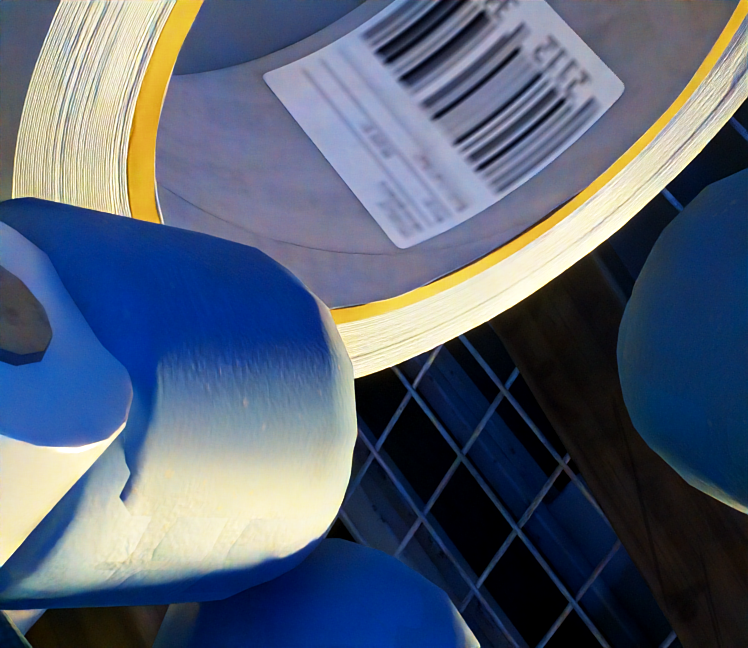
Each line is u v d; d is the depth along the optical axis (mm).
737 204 95
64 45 156
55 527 80
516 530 908
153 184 177
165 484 83
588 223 232
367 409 1241
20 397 74
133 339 82
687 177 1519
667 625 1226
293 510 92
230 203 219
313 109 238
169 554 86
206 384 85
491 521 1238
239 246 95
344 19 246
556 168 227
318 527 95
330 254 220
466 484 1259
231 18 235
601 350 729
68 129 164
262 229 218
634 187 232
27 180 166
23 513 76
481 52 237
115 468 81
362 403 1243
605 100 226
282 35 243
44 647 362
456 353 1462
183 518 85
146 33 161
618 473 717
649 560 703
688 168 1520
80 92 161
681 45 220
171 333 83
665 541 700
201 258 90
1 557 79
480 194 228
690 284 94
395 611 100
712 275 93
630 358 98
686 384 94
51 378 77
